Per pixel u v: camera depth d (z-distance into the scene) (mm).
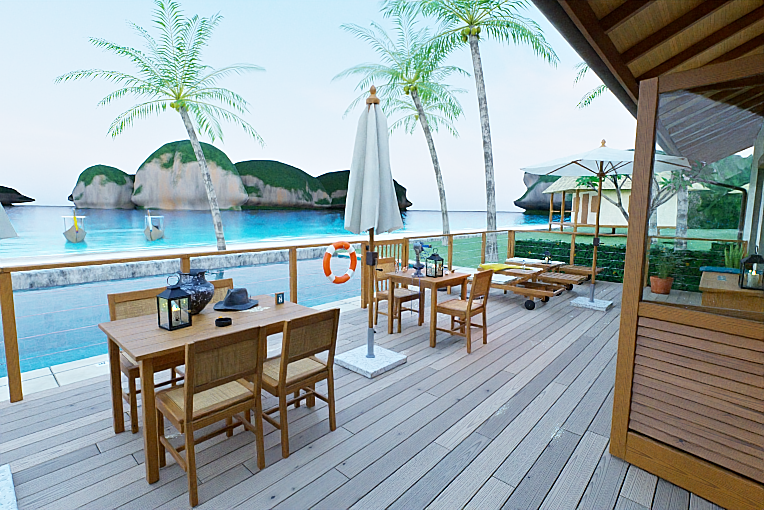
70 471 2134
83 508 1875
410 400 2982
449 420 2703
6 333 2808
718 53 3111
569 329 4831
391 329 4537
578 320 5237
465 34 12141
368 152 3358
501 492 2019
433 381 3315
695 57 3045
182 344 2082
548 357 3895
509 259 8792
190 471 1878
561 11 1821
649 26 2378
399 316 4566
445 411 2824
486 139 11587
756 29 2901
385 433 2543
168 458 2256
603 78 2689
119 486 2025
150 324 2427
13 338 2838
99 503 1908
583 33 2025
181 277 2588
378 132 3387
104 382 3214
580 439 2501
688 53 2831
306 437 2480
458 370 3550
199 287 2579
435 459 2279
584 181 9394
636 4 2021
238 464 2213
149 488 2014
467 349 3976
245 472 2145
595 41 2129
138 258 3398
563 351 4073
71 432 2501
